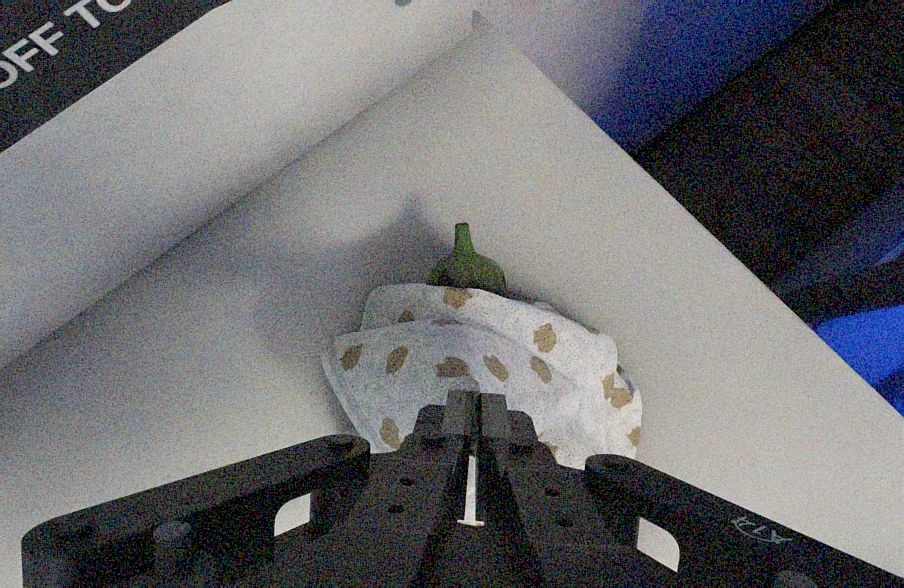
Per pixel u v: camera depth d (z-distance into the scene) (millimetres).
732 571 91
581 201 283
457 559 83
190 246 285
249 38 202
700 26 653
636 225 280
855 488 256
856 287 424
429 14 261
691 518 97
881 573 84
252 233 285
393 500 87
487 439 131
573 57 473
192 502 93
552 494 94
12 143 125
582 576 67
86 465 268
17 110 119
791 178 1214
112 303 281
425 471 98
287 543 115
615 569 69
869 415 261
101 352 277
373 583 64
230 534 95
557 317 237
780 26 1003
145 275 283
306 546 85
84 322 280
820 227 1190
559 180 285
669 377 267
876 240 553
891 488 256
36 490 267
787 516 255
